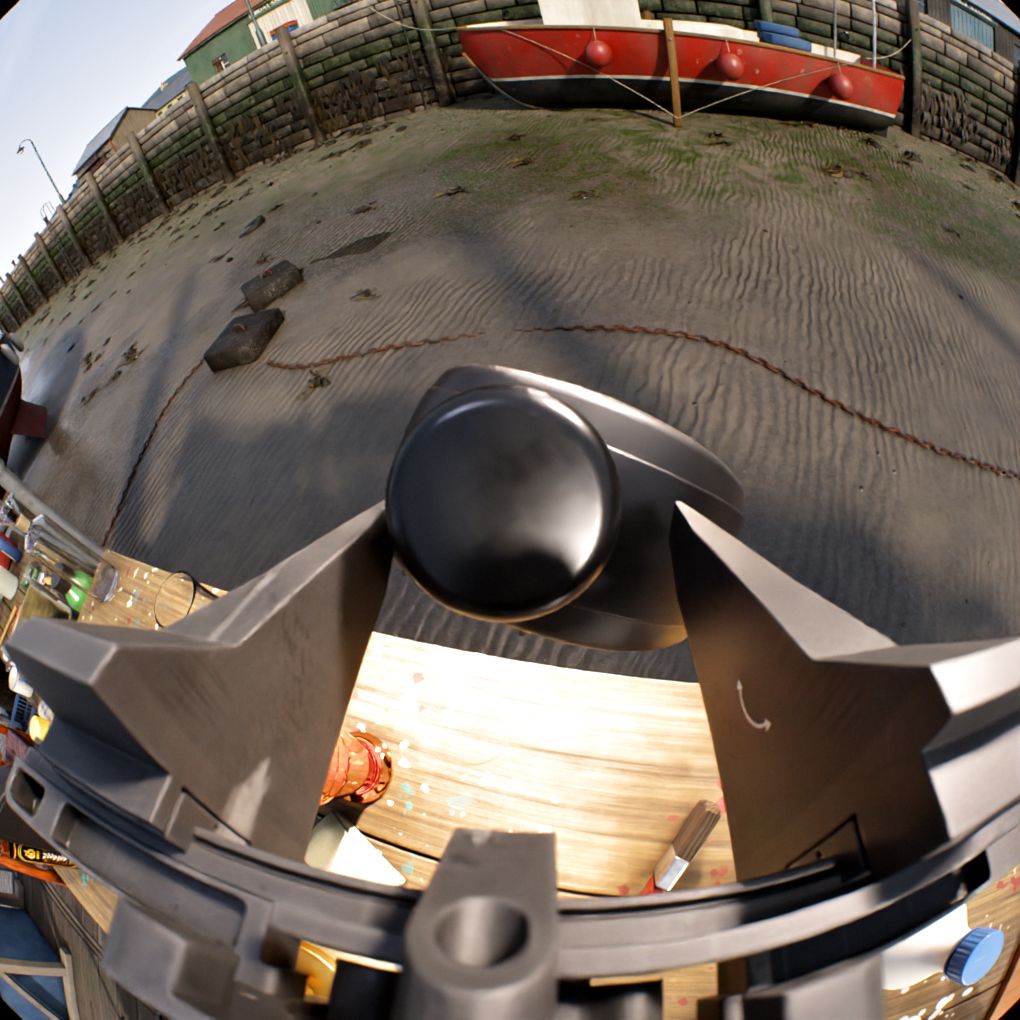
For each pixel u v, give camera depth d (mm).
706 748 354
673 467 110
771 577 71
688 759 353
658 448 109
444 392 111
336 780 293
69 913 778
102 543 3240
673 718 375
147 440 3871
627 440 107
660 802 338
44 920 702
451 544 79
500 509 78
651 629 120
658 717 379
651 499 107
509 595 79
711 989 221
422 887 328
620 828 333
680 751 358
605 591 109
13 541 1294
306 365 3739
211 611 64
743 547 81
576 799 354
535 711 404
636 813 337
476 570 79
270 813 60
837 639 54
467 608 81
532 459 77
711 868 294
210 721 50
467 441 78
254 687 60
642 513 107
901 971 89
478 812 362
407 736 411
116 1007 508
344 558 85
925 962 79
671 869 266
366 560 94
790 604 63
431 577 80
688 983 232
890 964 99
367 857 330
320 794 76
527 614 81
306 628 74
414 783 385
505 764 382
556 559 78
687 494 111
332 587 82
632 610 113
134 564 606
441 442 78
